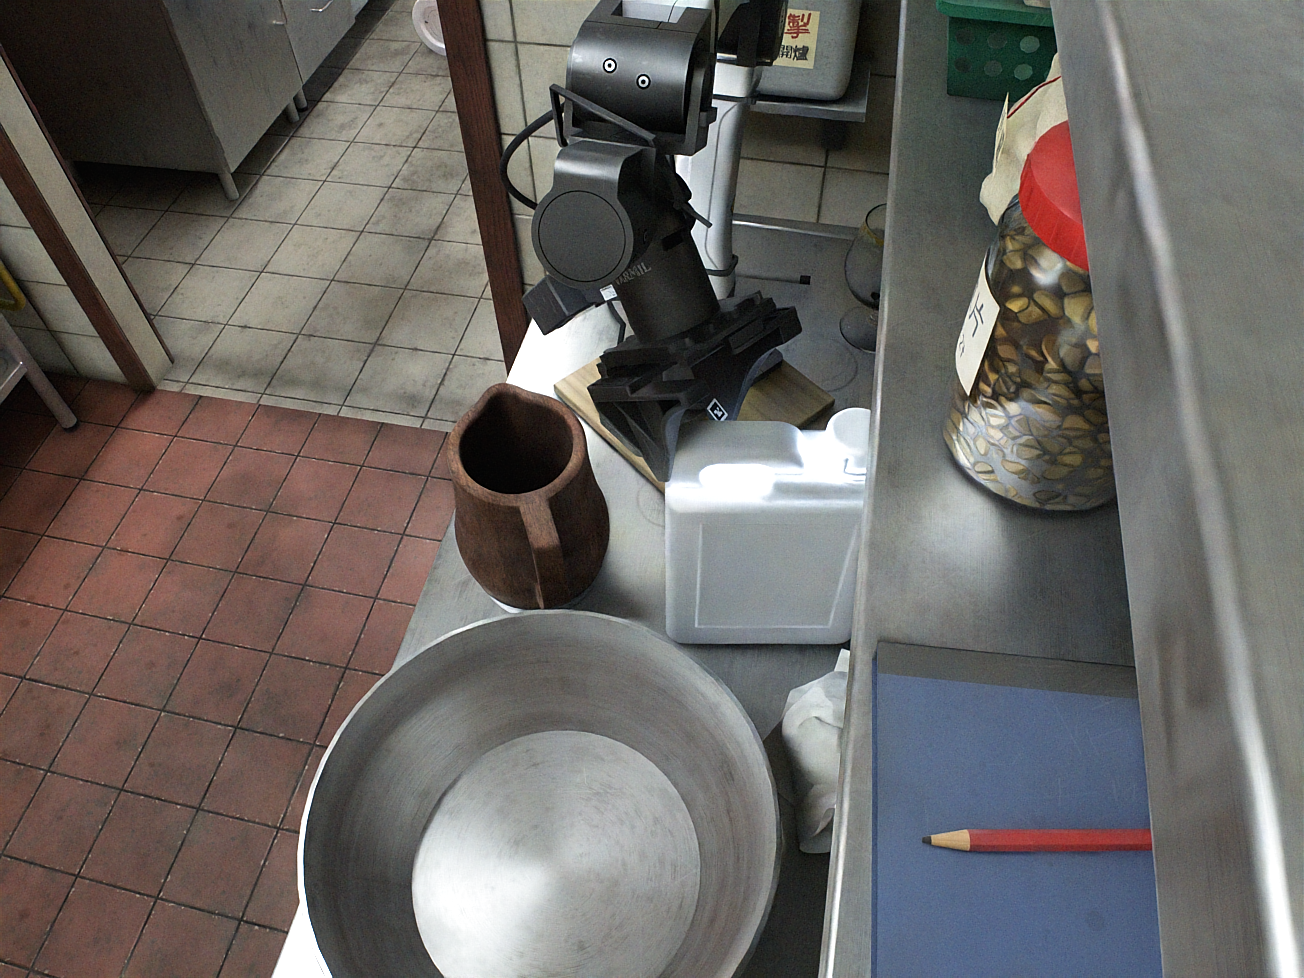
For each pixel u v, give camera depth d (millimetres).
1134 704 363
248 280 2412
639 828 718
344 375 2197
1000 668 374
